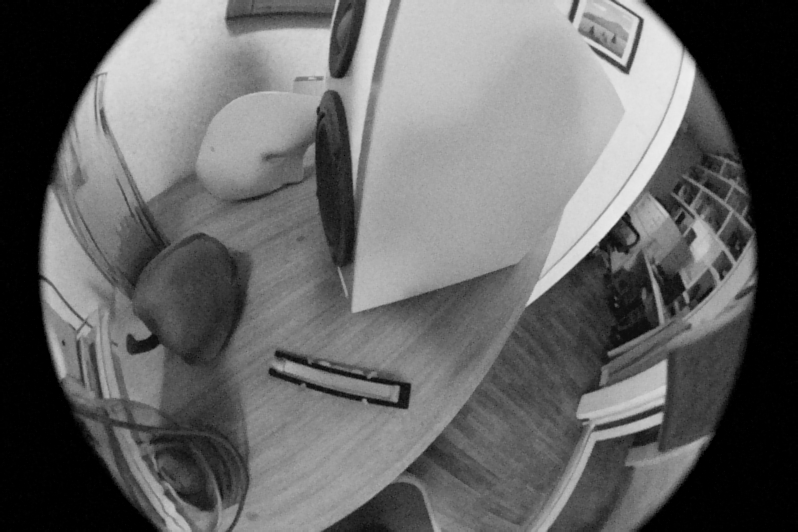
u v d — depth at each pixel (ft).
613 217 1.597
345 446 0.348
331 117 0.308
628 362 2.804
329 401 0.403
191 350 0.261
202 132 0.654
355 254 0.366
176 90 0.387
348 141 0.282
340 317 0.530
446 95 0.188
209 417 0.288
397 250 0.392
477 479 2.194
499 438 2.680
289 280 0.557
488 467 2.337
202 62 0.390
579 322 4.594
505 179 0.343
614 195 1.517
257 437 0.306
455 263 0.539
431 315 0.589
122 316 0.293
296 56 0.713
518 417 2.942
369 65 0.175
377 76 0.166
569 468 2.091
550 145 0.305
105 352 0.238
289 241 0.634
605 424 2.316
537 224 0.568
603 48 0.677
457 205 0.354
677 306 2.524
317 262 0.612
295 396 0.390
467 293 0.660
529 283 0.751
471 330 0.584
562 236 2.231
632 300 5.040
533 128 0.261
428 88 0.176
